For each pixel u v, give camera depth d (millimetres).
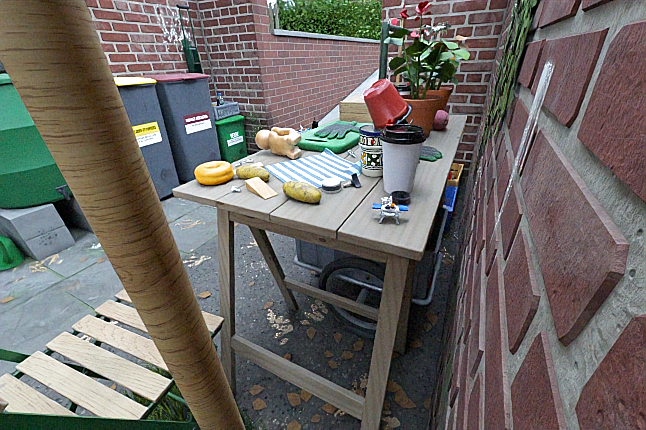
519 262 227
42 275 1557
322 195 617
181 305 181
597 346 106
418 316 1233
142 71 2477
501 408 193
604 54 158
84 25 112
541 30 382
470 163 2325
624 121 118
